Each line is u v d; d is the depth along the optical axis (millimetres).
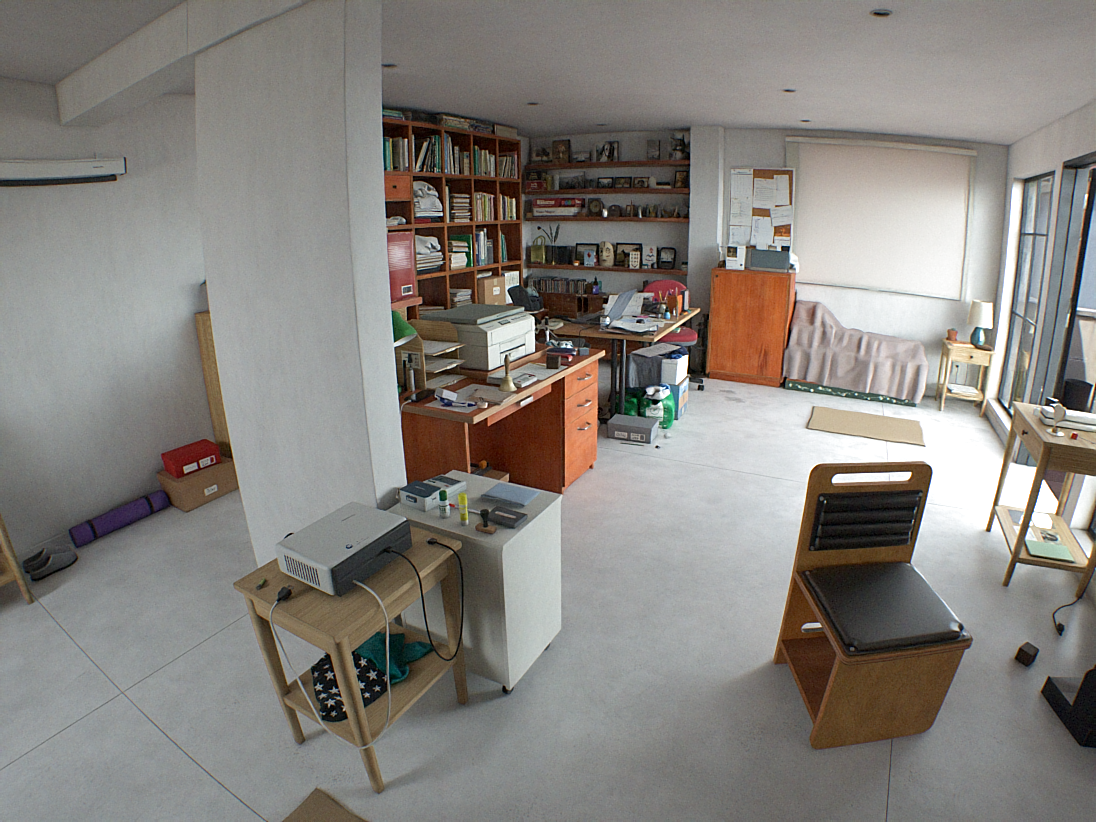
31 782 1336
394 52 2666
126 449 2931
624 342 4156
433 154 4484
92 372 2688
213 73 1672
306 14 1427
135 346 2908
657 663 2020
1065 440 2003
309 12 1420
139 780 1386
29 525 2425
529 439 3287
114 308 2753
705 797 1458
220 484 3246
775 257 5021
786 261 4982
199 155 1807
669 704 1824
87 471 2717
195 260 3170
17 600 2122
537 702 1852
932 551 2586
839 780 1451
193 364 3277
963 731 1534
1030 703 1587
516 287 4532
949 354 4455
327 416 1821
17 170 2098
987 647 1888
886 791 1382
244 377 1991
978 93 2696
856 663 1421
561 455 3219
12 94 2077
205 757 1513
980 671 1775
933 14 1746
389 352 1787
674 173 5668
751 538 2822
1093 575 2083
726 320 5344
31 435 2408
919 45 2115
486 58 2907
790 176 5040
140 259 2844
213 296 1961
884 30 2014
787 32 2251
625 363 4221
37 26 1629
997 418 4158
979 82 2486
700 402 4896
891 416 4504
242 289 1864
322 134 1516
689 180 5621
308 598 1385
